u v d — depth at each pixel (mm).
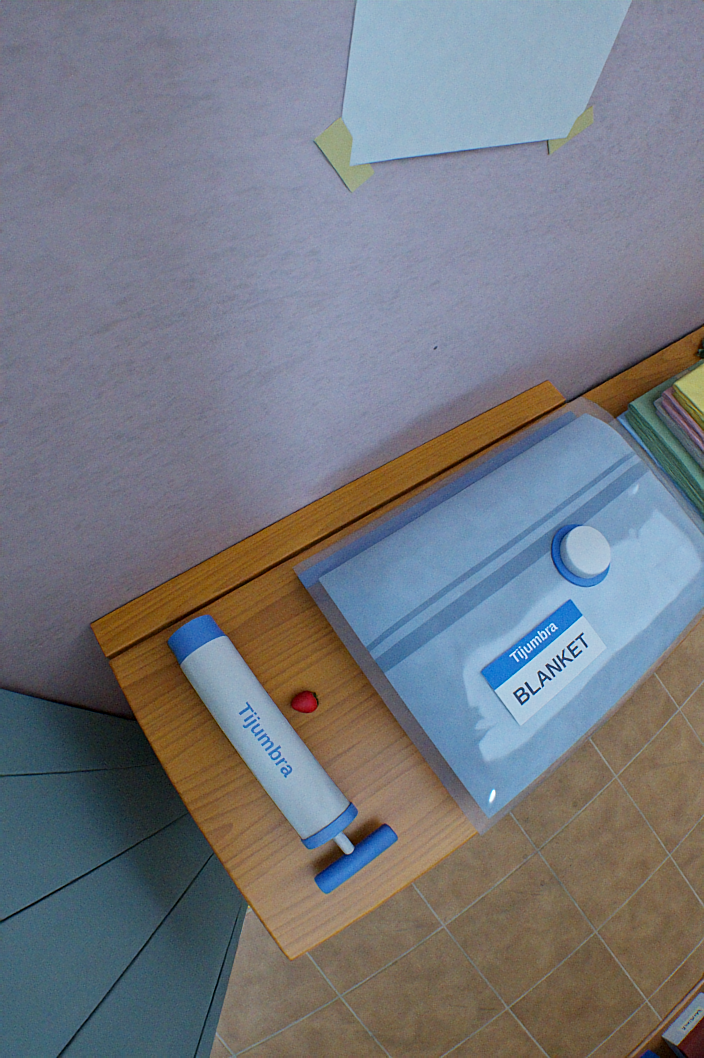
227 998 1017
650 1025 1038
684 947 1150
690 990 1087
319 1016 1022
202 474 439
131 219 211
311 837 433
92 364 270
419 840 488
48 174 169
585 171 366
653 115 338
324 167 247
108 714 911
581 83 272
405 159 270
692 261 703
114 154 179
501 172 321
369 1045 995
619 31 243
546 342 643
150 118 175
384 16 181
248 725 465
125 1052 271
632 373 978
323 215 277
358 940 1125
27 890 321
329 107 215
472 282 427
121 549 457
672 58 283
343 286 342
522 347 612
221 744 507
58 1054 214
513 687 443
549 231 420
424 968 1104
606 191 408
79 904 379
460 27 201
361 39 188
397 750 526
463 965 1114
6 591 392
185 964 481
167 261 244
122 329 263
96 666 664
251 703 476
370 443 593
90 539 412
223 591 577
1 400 247
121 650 538
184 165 203
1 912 273
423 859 480
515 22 209
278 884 454
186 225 232
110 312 249
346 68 200
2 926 264
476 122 264
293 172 240
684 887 1235
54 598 452
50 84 139
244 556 595
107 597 518
